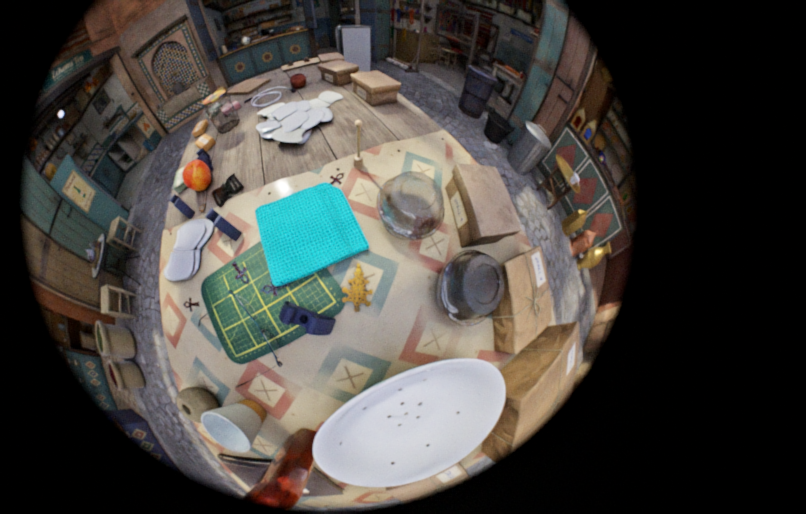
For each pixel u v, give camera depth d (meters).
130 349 0.488
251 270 0.270
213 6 1.540
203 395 0.119
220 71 2.435
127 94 1.411
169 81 1.996
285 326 0.219
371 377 0.166
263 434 0.099
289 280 0.251
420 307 0.214
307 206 0.314
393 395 0.136
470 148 1.393
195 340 0.201
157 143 2.425
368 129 0.429
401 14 2.079
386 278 0.246
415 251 0.261
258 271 0.269
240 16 2.510
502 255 0.221
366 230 0.291
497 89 2.212
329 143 0.414
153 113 2.130
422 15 1.519
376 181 0.340
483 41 1.944
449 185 0.295
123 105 1.492
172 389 0.455
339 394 0.155
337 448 0.066
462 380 0.107
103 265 0.720
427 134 0.402
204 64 2.098
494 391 0.058
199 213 0.352
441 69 2.747
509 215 0.193
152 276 1.030
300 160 0.394
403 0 1.718
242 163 0.418
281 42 2.416
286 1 2.559
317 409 0.140
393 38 2.498
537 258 0.149
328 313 0.226
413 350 0.180
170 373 0.550
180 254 0.279
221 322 0.222
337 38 1.983
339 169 0.364
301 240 0.278
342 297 0.237
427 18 2.145
